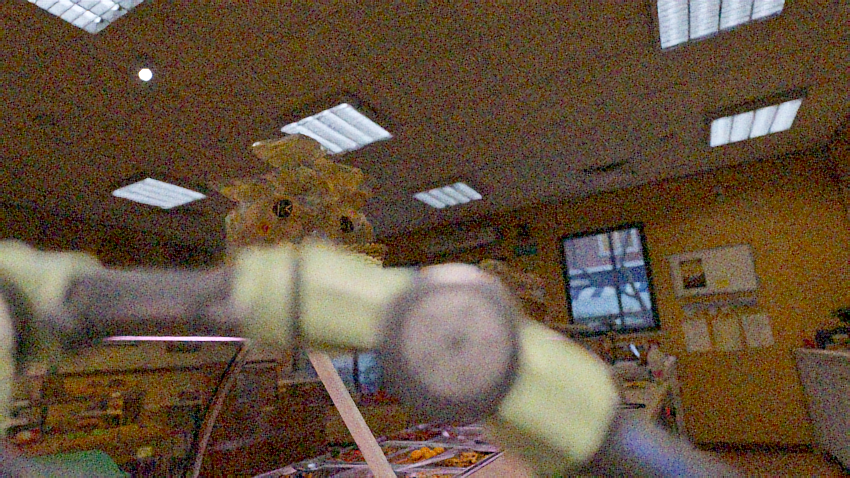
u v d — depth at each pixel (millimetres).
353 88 3023
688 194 4975
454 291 201
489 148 4058
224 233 6041
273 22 2393
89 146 3537
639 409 1744
